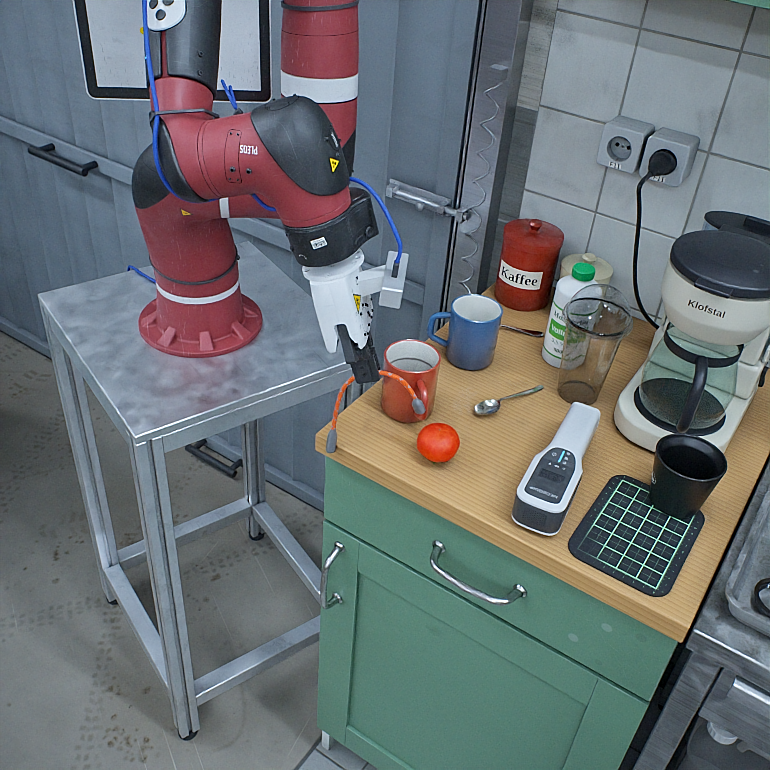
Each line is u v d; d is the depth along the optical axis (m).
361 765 1.724
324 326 0.984
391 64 1.490
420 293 1.685
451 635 1.273
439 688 1.365
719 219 1.176
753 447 1.217
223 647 1.920
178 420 1.243
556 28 1.319
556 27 1.318
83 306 1.462
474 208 1.514
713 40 1.201
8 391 2.579
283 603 2.029
